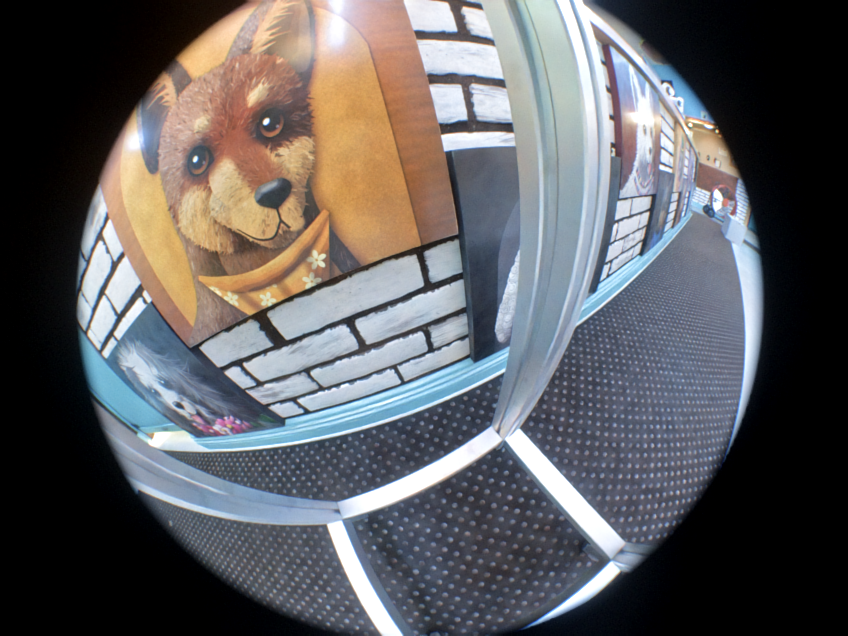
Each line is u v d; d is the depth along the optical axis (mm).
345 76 120
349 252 237
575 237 75
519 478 308
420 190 222
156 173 75
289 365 327
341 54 101
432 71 152
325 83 119
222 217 153
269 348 300
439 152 201
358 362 374
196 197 124
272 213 179
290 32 60
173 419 259
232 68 59
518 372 180
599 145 54
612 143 268
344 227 219
